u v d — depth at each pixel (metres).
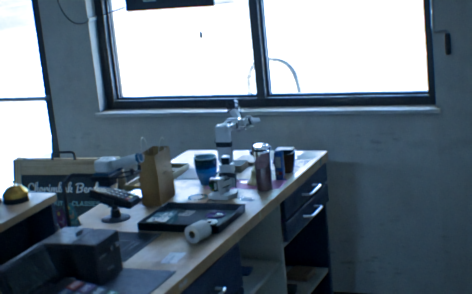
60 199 4.609
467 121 4.230
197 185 3.767
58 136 5.087
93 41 4.884
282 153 3.684
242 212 3.356
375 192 4.483
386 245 4.530
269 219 3.636
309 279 4.083
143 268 2.931
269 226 3.644
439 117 4.275
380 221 4.511
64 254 2.808
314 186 3.932
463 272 4.417
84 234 2.862
